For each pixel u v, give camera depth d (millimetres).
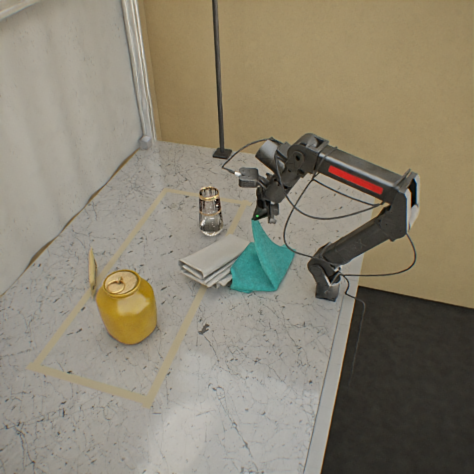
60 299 1361
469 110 1879
